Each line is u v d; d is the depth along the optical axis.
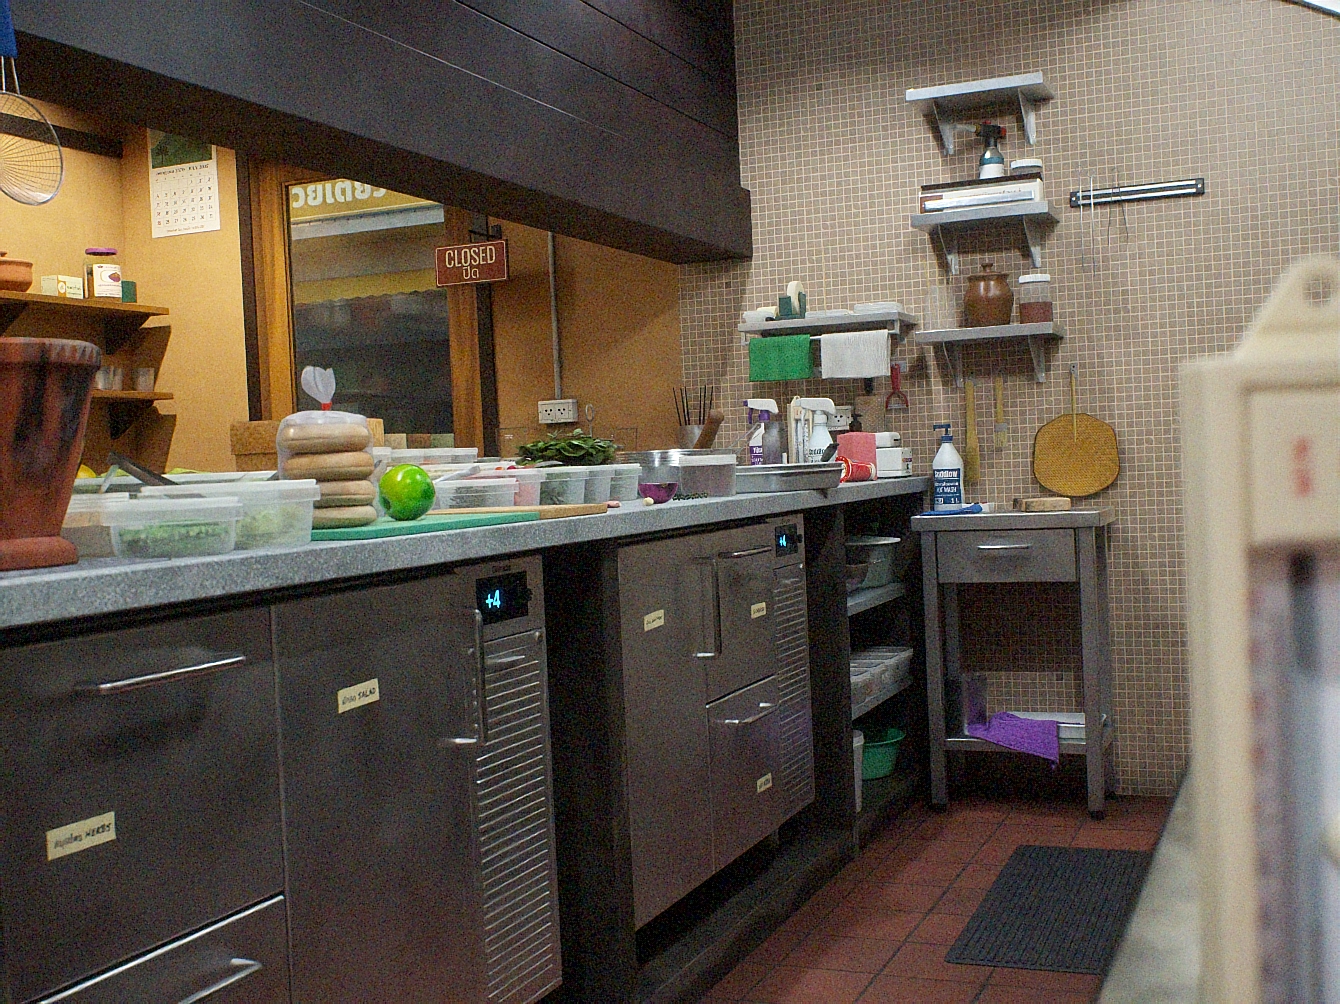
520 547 2.142
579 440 2.986
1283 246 4.010
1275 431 0.305
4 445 1.415
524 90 3.345
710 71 4.392
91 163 5.394
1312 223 3.980
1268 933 0.322
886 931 3.122
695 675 2.859
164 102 2.400
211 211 5.372
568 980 2.504
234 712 1.652
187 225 5.416
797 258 4.537
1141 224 4.148
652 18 4.014
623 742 2.494
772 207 4.560
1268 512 0.306
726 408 4.646
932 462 4.403
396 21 2.882
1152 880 0.684
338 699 1.826
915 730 4.396
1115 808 4.076
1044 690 4.305
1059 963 2.864
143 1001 1.511
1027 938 3.018
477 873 2.139
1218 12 4.048
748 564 3.141
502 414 4.951
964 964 2.900
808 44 4.495
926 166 4.373
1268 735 0.321
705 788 2.888
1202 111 4.074
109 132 5.480
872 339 4.236
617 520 2.439
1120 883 3.372
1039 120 4.243
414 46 2.938
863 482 3.925
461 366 5.050
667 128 4.084
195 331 5.426
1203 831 0.325
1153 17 4.113
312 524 1.891
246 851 1.662
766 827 3.192
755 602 3.172
